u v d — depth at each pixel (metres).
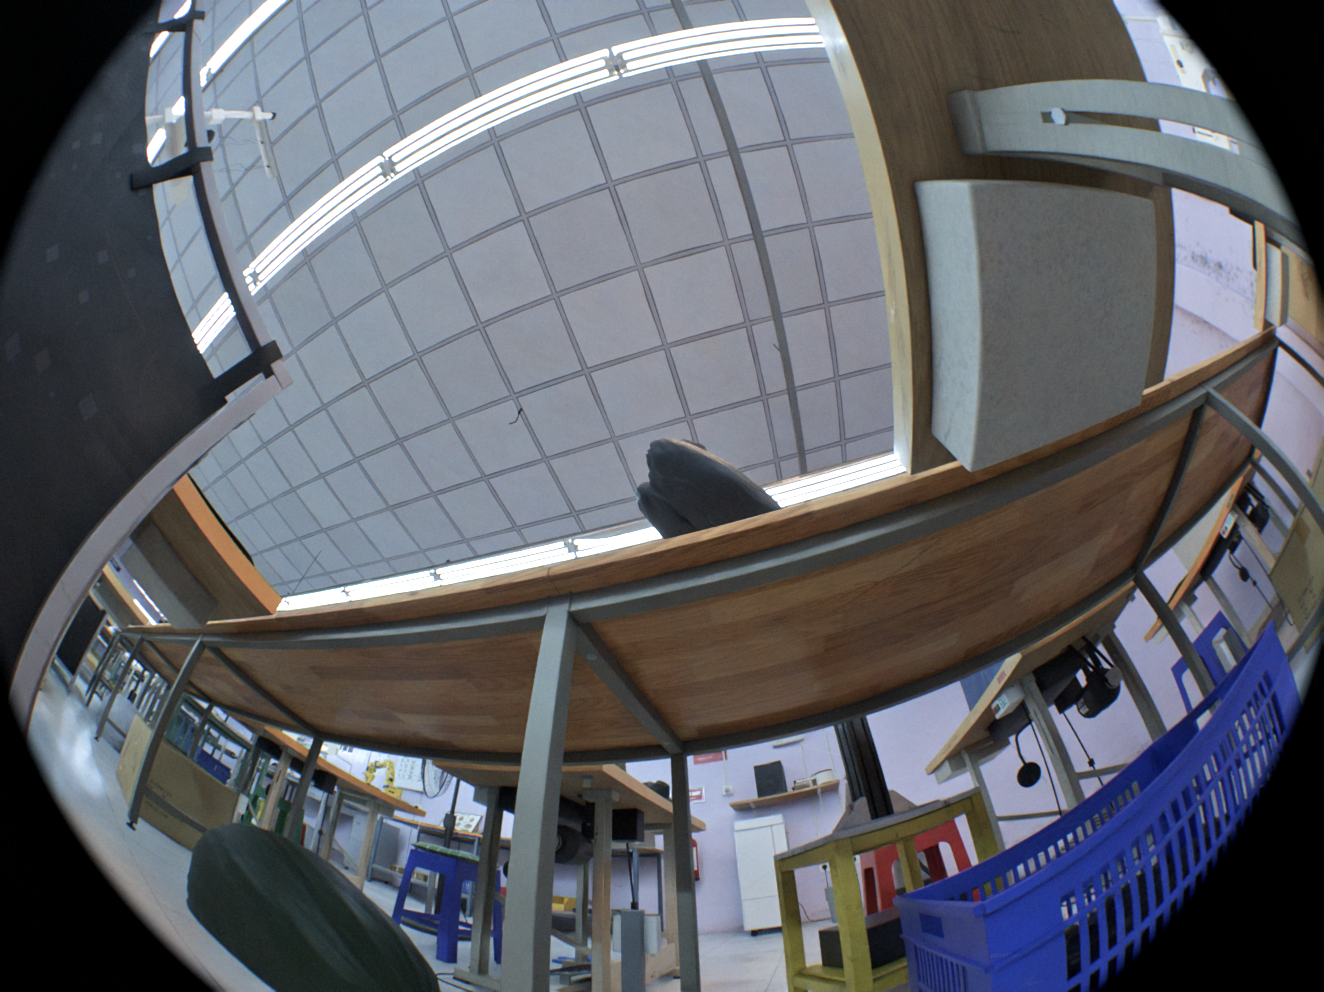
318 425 3.177
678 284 2.719
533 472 3.520
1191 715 0.185
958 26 0.147
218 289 2.301
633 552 0.482
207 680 0.971
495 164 2.195
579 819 1.061
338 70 1.520
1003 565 0.529
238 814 0.856
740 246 2.573
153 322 0.170
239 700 1.005
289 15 0.955
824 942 0.424
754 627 0.559
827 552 0.440
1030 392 0.263
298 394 2.991
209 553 0.463
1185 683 0.982
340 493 3.606
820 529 0.462
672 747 0.747
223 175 1.709
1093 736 1.706
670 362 3.027
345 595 3.195
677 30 1.706
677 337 2.928
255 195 1.934
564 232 2.496
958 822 1.865
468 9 1.461
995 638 0.666
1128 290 0.199
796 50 1.752
